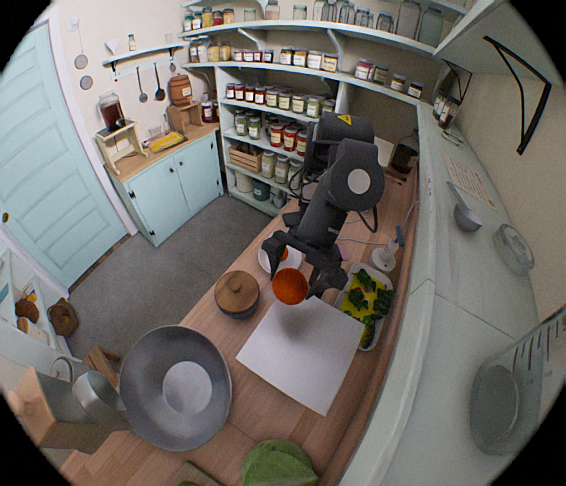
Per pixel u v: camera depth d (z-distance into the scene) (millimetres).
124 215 1643
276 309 408
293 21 830
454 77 758
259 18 1146
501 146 272
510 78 220
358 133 235
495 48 138
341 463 289
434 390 84
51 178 936
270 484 215
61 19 384
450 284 134
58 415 119
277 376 322
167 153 1388
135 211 1415
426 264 139
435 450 60
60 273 1213
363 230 841
